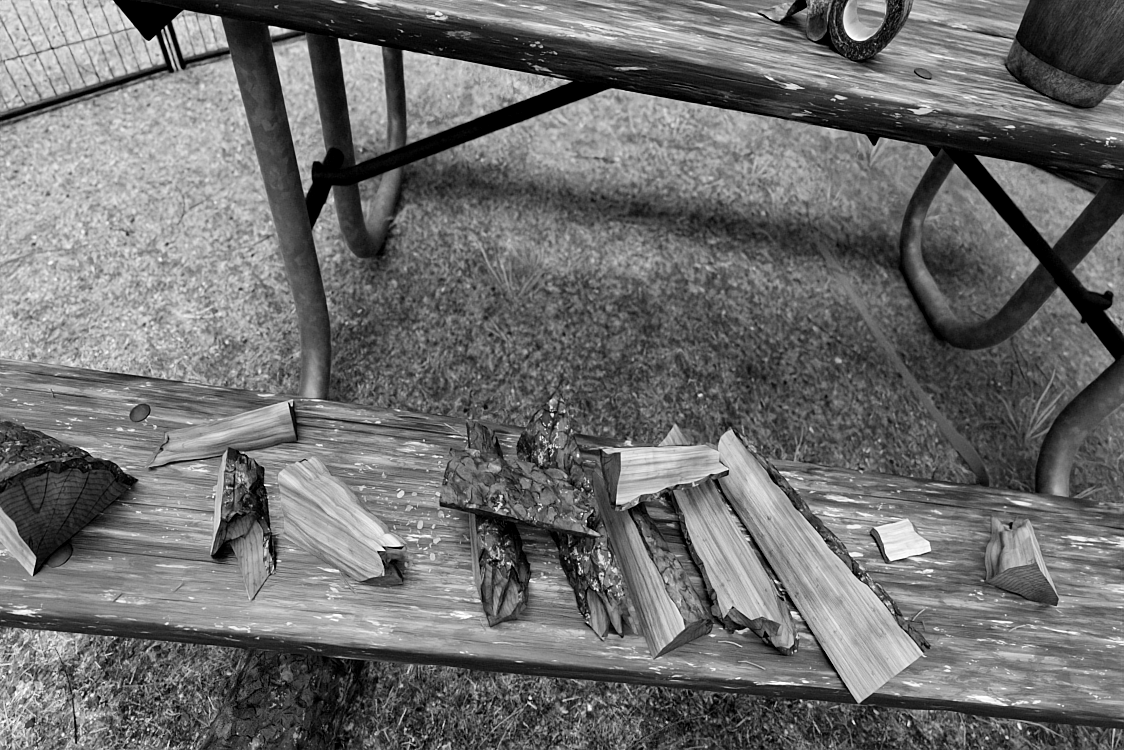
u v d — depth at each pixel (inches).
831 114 22.19
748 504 23.75
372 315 52.63
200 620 19.05
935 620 22.98
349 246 50.92
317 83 40.64
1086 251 47.59
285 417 22.85
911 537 24.77
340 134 43.20
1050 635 23.32
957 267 71.98
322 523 19.98
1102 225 46.01
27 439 19.63
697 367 54.77
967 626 23.02
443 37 20.87
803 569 21.90
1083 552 26.06
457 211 63.83
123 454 22.12
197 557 20.26
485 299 56.08
